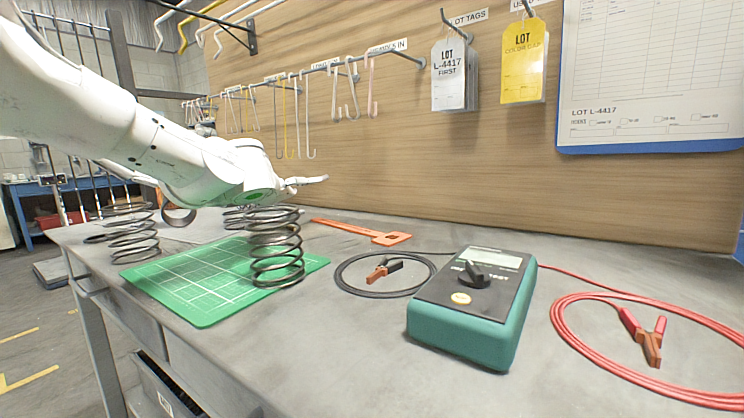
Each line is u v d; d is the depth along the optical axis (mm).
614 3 452
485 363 252
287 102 941
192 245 633
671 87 432
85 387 1421
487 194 635
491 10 565
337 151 858
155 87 5061
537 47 444
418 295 293
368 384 245
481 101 607
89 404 1322
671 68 429
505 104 582
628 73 456
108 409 940
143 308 394
